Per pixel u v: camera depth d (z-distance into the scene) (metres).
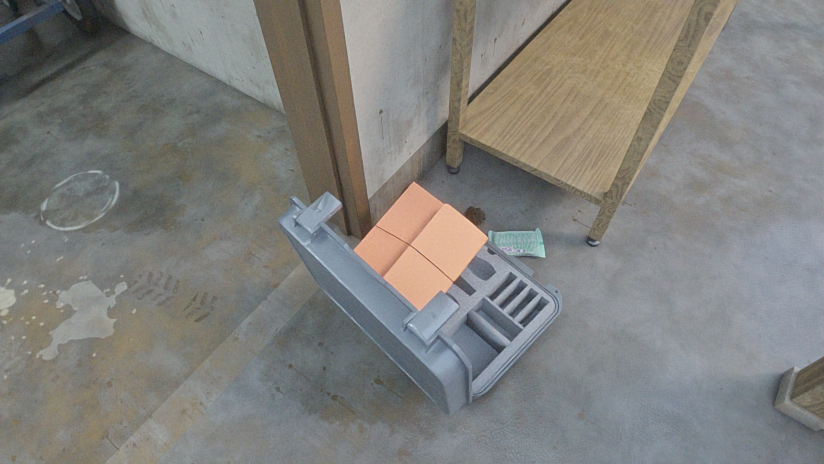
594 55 1.675
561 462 1.119
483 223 1.516
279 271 1.429
